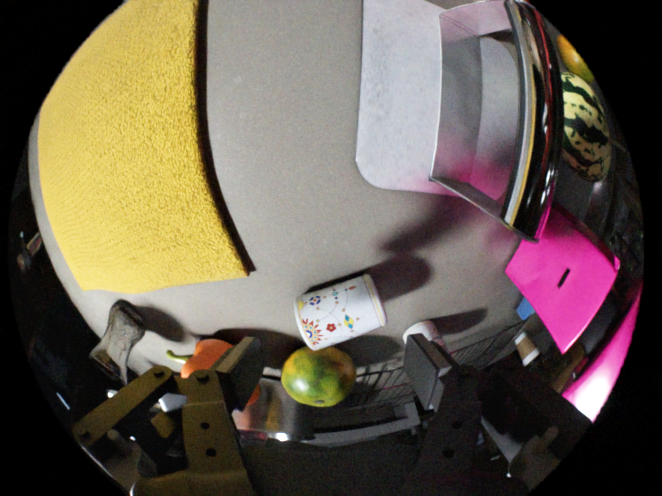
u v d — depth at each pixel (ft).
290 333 0.666
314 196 0.426
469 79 0.273
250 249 0.478
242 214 0.429
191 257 0.453
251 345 0.289
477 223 0.501
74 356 7.574
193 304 0.563
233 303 0.569
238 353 0.260
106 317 0.598
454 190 0.339
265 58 0.260
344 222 0.465
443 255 0.549
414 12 0.189
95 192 0.304
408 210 0.462
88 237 0.365
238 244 0.467
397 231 0.490
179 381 0.181
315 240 0.482
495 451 5.340
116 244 0.402
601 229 0.744
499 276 0.653
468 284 0.640
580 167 0.213
